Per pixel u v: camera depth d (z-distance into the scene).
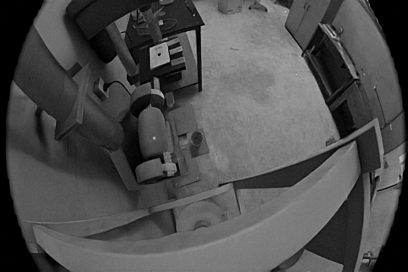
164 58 0.718
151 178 0.431
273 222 0.056
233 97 1.735
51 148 0.188
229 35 2.059
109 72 0.639
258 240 0.054
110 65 0.651
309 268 0.595
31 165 0.090
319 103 1.768
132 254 0.052
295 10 1.665
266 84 1.802
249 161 1.539
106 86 0.506
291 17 1.890
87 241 0.064
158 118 0.534
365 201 0.050
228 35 2.059
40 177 0.121
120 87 0.796
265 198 1.433
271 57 1.954
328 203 0.056
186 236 0.073
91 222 0.237
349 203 0.076
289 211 0.057
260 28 2.175
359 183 0.063
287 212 0.057
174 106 1.700
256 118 1.667
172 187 1.467
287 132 1.627
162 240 0.073
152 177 0.428
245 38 2.053
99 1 0.235
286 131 1.630
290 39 2.162
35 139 0.116
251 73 1.842
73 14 0.176
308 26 1.574
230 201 1.433
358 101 0.959
